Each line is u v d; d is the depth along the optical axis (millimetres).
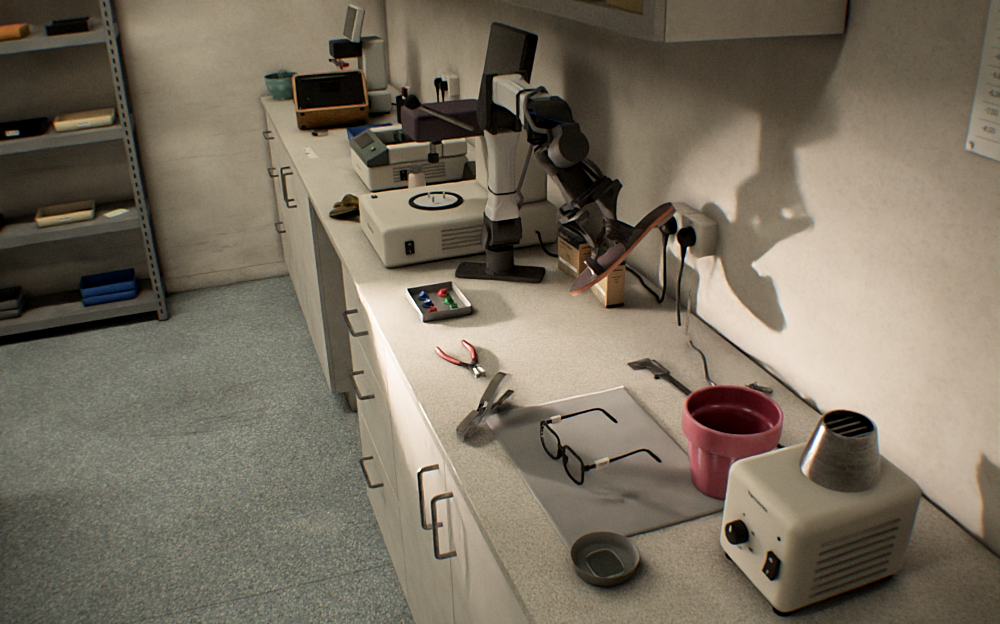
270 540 2529
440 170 2573
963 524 1143
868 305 1268
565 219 1569
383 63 3439
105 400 3279
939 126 1075
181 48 3752
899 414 1239
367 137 2651
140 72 3735
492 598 1275
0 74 3538
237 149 4023
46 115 3672
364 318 2023
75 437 3046
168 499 2713
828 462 990
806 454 1025
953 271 1096
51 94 3644
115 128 3513
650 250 1914
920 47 1080
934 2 1042
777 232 1458
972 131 1020
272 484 2779
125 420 3146
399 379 1711
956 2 1009
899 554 1026
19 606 2275
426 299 1824
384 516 2294
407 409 1682
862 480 983
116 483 2792
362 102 3263
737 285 1605
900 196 1166
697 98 1622
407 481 1831
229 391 3323
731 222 1588
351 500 2697
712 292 1694
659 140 1790
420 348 1663
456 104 2075
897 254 1192
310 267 3075
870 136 1202
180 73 3795
